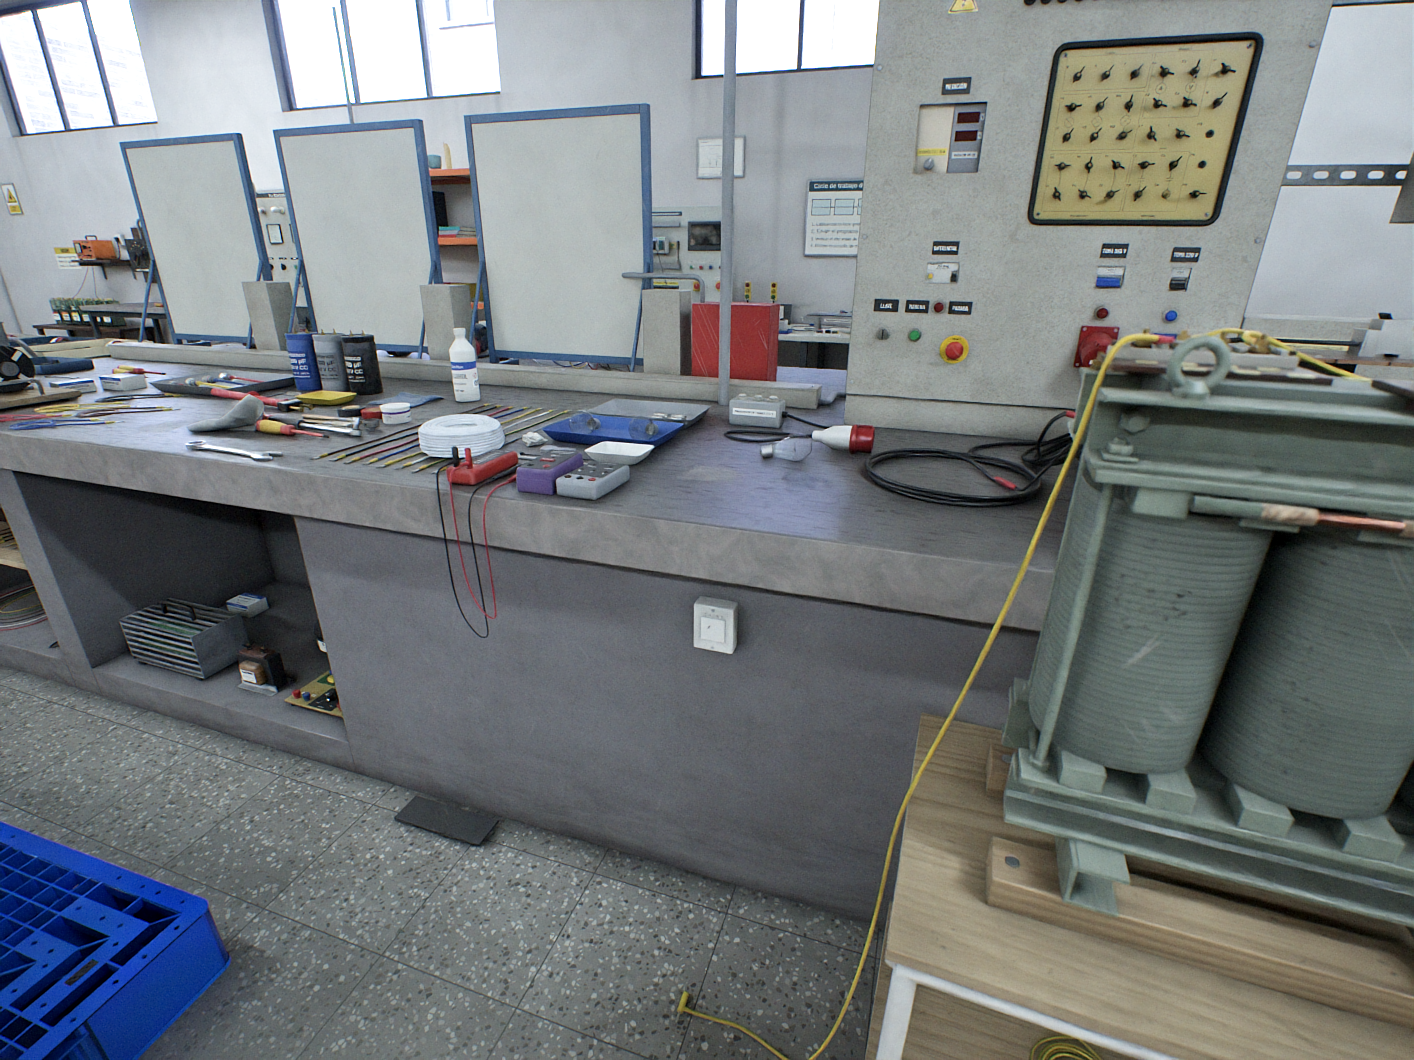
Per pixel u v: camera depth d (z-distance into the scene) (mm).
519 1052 1099
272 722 1732
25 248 6516
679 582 1174
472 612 1358
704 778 1323
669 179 4379
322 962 1235
